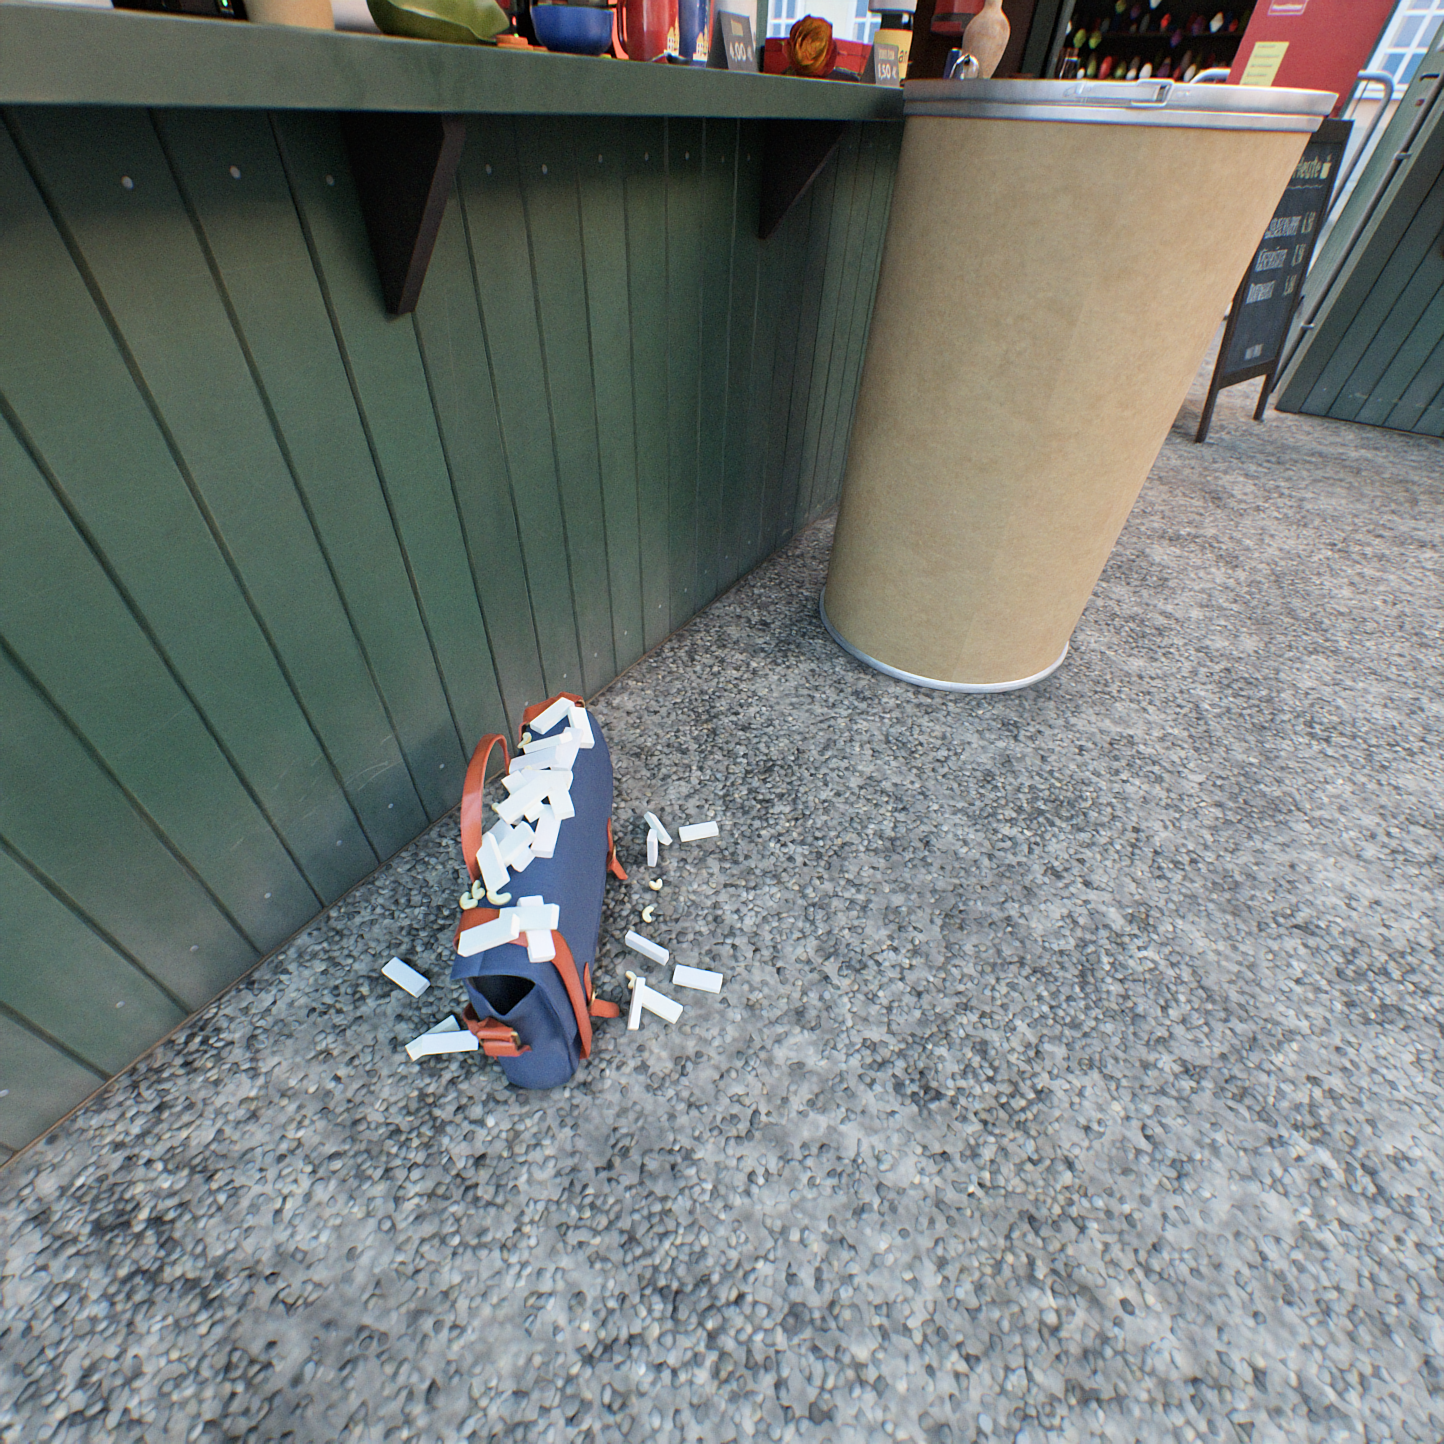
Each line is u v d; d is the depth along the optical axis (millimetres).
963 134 913
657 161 944
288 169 601
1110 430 1059
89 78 378
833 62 1179
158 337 571
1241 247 936
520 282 840
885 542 1299
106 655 631
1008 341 997
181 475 623
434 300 757
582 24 696
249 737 779
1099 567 1303
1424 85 3007
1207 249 909
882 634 1406
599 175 874
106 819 686
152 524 619
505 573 1014
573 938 751
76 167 494
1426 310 2494
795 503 1797
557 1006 676
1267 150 849
